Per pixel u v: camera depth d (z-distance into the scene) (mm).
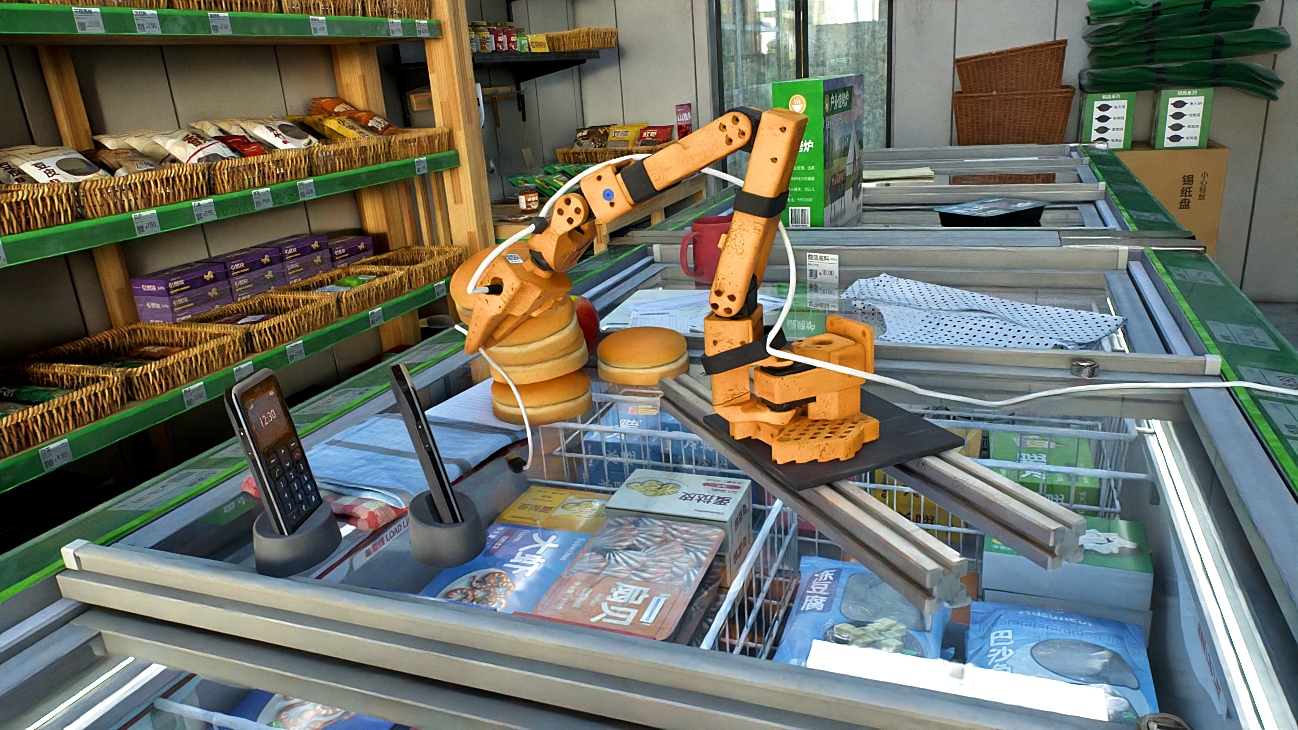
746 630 834
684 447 1126
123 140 2105
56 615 609
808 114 1664
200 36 2105
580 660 485
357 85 2927
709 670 453
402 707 513
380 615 532
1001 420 1255
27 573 634
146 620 608
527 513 1090
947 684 955
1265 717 506
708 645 714
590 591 854
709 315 647
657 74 4484
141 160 1987
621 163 642
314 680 535
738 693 452
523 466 717
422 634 523
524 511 1096
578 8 4522
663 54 4440
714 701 454
